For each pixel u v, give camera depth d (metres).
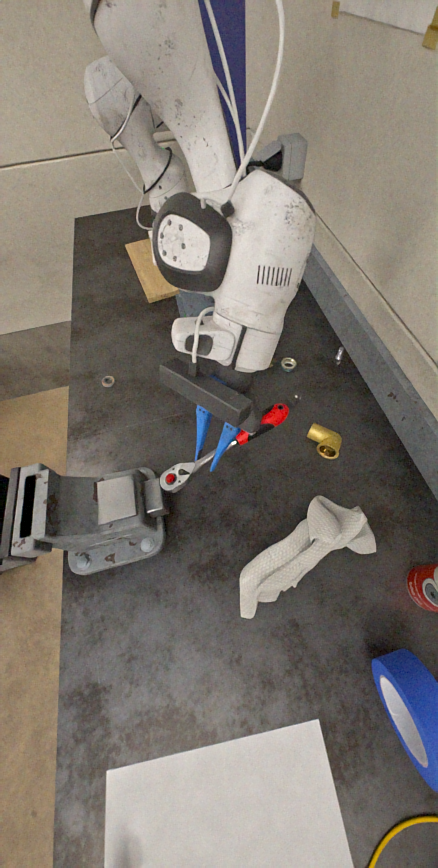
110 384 0.671
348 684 0.404
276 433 0.599
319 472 0.554
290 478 0.551
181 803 0.356
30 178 0.982
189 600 0.461
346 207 0.600
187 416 0.628
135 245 0.930
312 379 0.662
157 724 0.392
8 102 0.835
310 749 0.374
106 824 0.351
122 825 0.350
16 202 1.025
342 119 0.548
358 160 0.533
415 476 0.543
